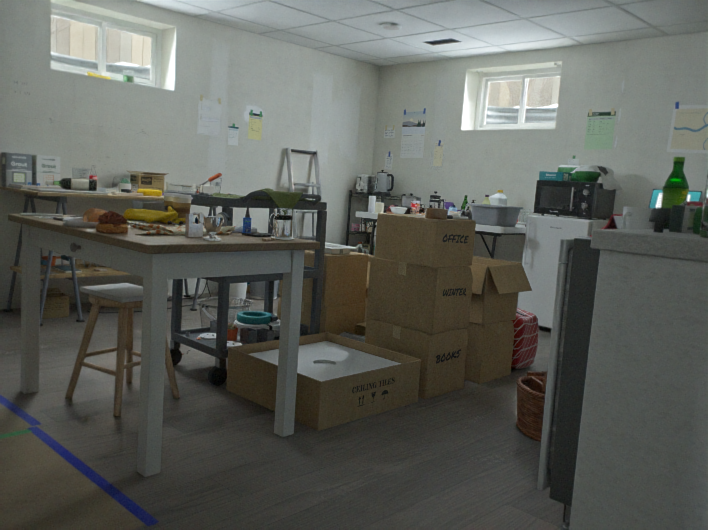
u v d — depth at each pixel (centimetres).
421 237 308.6
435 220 302.4
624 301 127.8
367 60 631.9
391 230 322.2
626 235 125.9
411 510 203.4
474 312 342.1
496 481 228.2
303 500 204.9
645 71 482.7
